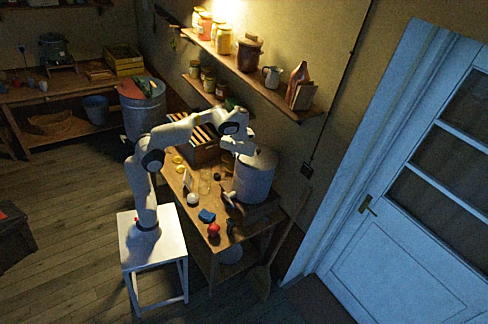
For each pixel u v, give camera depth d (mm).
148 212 1496
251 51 1562
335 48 1281
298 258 2200
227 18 1868
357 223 1983
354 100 1286
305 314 2319
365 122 1329
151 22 2953
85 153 3314
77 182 2995
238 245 2426
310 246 2176
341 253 2235
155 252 1730
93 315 2118
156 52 3101
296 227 1972
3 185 2846
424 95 1371
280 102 1455
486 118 1247
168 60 2897
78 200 2835
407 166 1561
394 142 1573
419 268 1696
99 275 2335
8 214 2089
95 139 3508
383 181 1708
